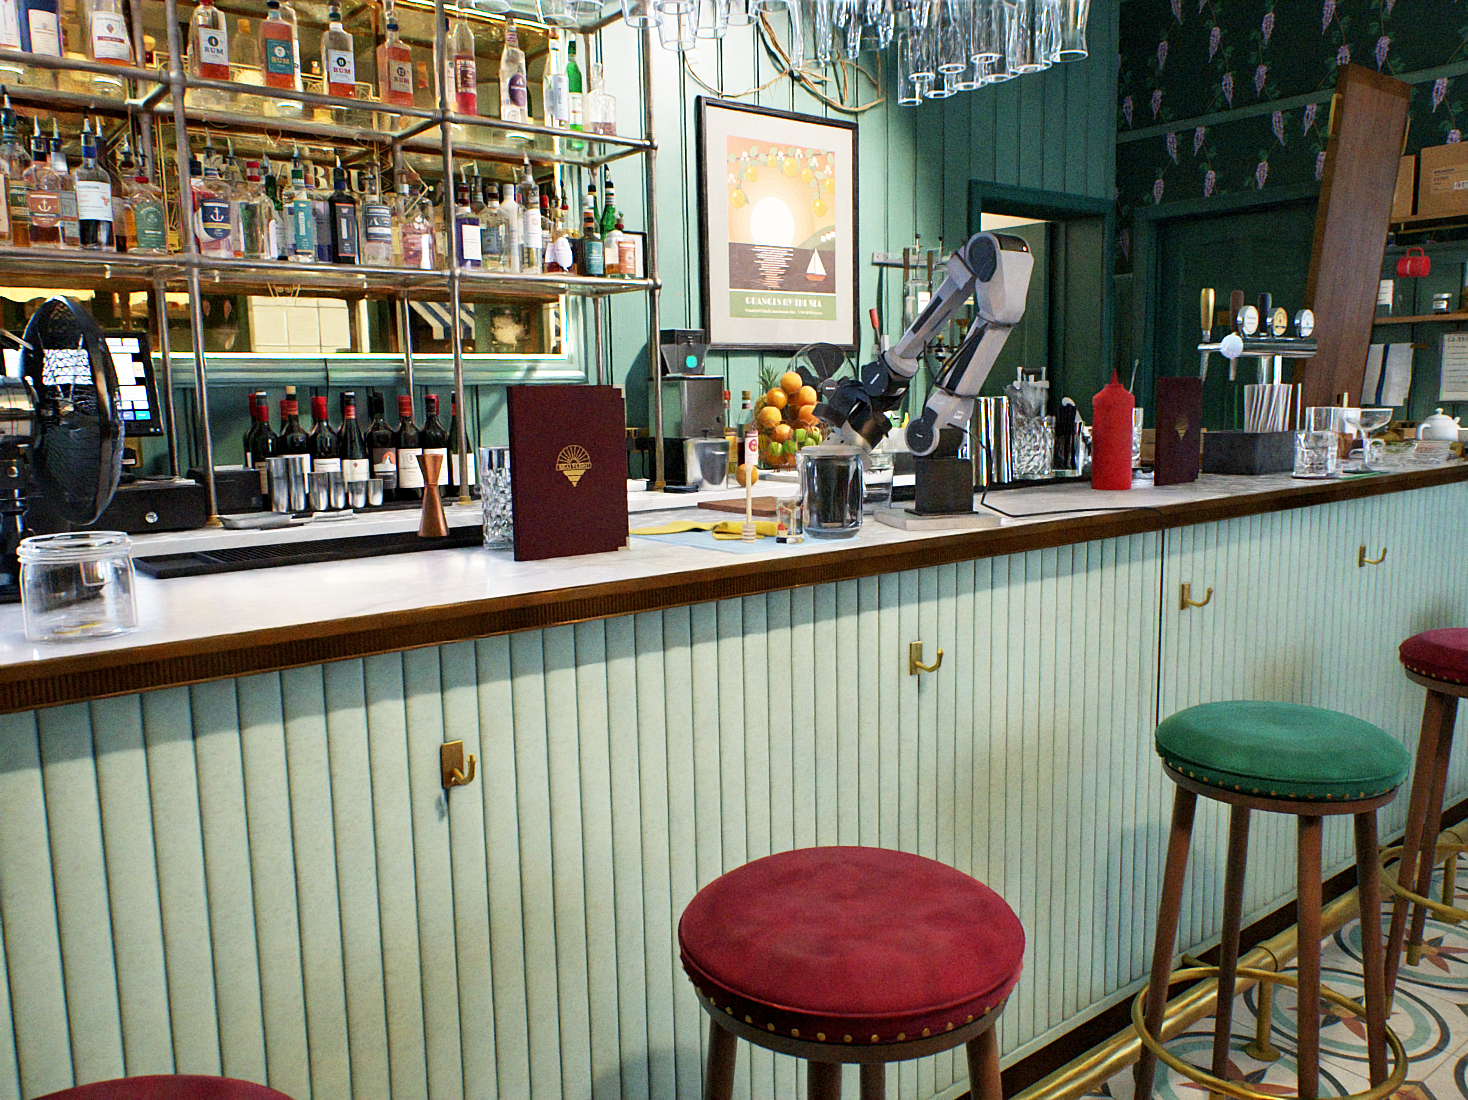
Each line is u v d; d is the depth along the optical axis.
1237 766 1.596
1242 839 1.872
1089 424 5.970
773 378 4.152
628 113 4.038
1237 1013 2.332
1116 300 5.889
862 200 4.766
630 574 1.368
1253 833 2.446
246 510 3.009
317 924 1.197
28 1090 1.045
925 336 1.785
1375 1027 1.756
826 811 1.644
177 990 1.117
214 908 1.132
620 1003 1.453
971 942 1.066
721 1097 1.212
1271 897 2.526
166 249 2.832
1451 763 3.104
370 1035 1.245
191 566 1.417
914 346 1.796
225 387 3.280
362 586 1.317
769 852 1.586
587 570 1.405
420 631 1.168
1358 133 3.408
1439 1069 2.132
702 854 1.510
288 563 1.488
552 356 3.918
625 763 1.419
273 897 1.165
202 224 2.881
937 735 1.784
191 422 3.255
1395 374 4.813
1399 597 2.796
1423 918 2.480
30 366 1.308
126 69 2.700
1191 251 5.670
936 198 5.037
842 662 1.637
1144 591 2.101
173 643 1.025
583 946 1.408
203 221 2.879
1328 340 3.546
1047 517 1.865
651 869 1.460
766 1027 1.024
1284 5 5.094
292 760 1.166
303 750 1.170
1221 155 5.384
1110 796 2.098
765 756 1.563
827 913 1.123
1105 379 5.900
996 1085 1.134
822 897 1.160
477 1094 1.334
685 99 4.180
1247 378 5.505
